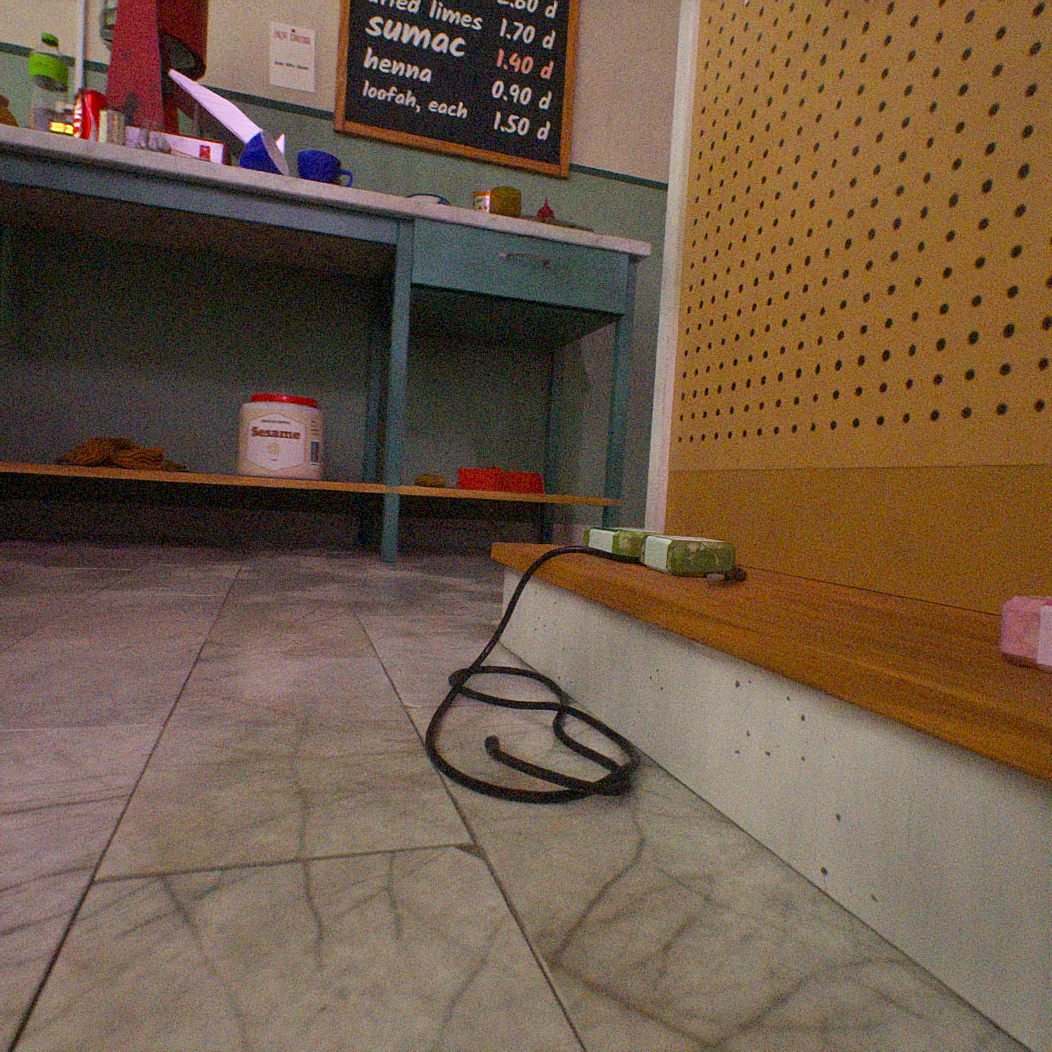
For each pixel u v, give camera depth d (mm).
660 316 893
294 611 1001
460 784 453
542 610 728
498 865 358
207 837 367
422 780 455
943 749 286
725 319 779
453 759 494
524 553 747
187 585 1173
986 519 481
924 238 538
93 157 1425
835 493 614
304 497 2127
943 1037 258
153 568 1350
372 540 2140
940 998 279
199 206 1518
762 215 725
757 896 343
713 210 811
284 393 2091
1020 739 242
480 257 1683
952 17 522
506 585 847
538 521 2355
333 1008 254
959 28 516
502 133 2222
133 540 1849
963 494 498
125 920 297
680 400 862
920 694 280
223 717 549
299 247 1897
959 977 276
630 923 316
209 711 561
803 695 363
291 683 651
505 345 2239
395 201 1606
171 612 943
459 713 595
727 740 422
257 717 554
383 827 390
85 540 1776
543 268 1732
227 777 441
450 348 2230
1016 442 463
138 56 1544
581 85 2303
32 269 1882
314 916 307
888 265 569
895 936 304
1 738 481
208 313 2016
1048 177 451
